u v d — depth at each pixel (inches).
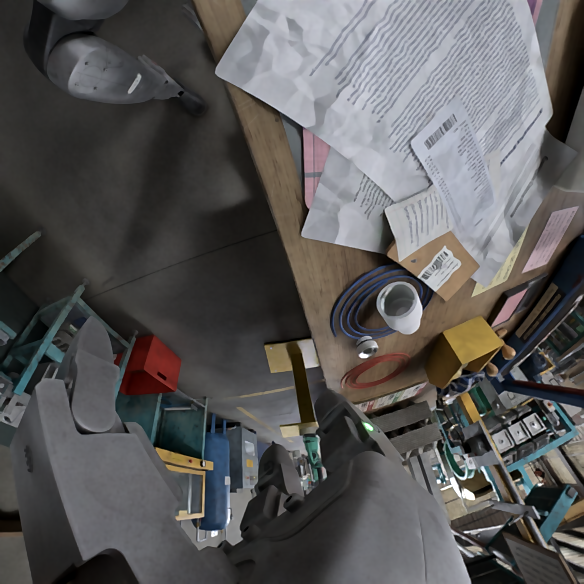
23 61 17.48
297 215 7.44
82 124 26.87
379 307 9.54
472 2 2.67
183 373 80.22
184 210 40.26
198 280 51.39
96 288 50.52
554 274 11.06
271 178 6.57
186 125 30.51
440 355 14.08
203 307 57.20
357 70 4.37
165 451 54.06
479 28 3.09
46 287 48.70
